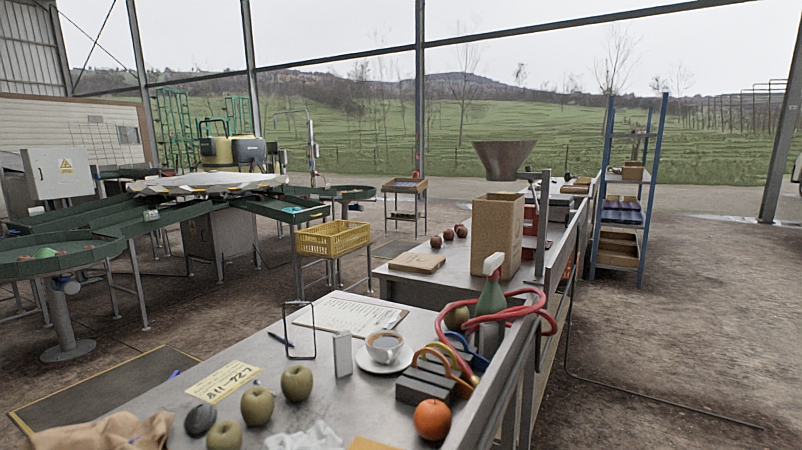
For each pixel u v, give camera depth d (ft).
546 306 4.472
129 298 12.374
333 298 4.636
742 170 51.376
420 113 31.249
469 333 3.458
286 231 21.409
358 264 15.443
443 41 29.163
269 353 3.470
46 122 28.590
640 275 12.438
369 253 12.214
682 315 10.592
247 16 38.214
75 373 8.333
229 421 2.362
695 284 12.798
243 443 2.433
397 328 3.896
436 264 5.631
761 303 11.270
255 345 3.611
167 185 11.846
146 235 21.009
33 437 2.131
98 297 12.496
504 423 3.920
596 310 10.983
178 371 6.765
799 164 30.838
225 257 13.720
